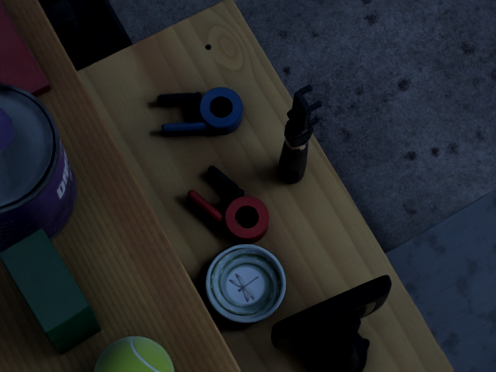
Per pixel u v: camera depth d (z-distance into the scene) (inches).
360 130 99.59
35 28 45.10
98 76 62.39
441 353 58.51
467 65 101.48
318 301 59.15
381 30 102.27
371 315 58.99
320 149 61.46
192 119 61.80
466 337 64.47
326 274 59.55
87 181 43.39
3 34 44.40
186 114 61.87
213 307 58.07
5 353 41.52
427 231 66.15
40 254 38.51
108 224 42.94
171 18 102.21
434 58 101.61
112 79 62.36
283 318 58.86
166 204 60.44
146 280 42.37
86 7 70.42
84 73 62.42
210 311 58.89
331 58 101.42
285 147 56.63
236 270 59.17
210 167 60.11
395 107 100.24
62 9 67.91
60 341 39.81
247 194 60.68
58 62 44.72
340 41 101.90
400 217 97.46
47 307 38.01
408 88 100.77
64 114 44.13
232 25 63.38
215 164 61.11
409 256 65.71
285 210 60.47
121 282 42.33
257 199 59.46
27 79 43.89
